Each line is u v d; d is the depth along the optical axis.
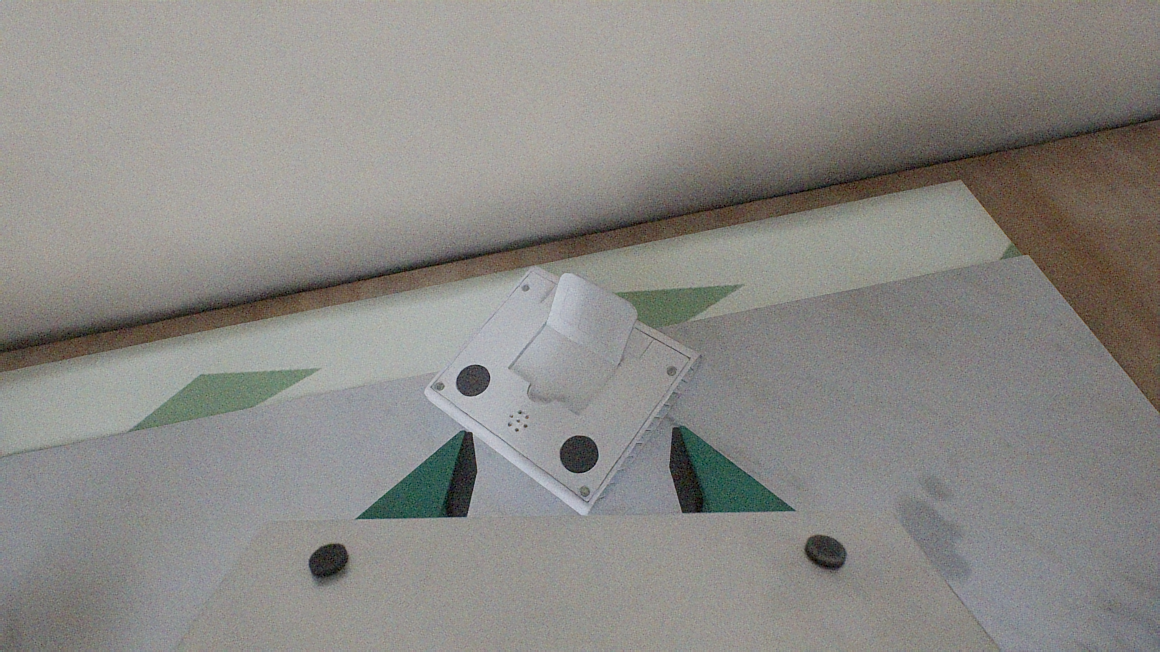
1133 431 0.186
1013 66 0.232
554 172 0.242
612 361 0.204
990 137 0.267
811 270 0.237
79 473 0.227
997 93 0.243
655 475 0.198
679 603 0.078
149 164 0.207
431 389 0.211
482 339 0.218
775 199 0.261
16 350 0.270
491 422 0.200
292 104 0.196
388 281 0.264
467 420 0.203
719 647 0.072
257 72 0.184
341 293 0.263
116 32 0.167
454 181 0.237
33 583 0.205
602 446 0.189
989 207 0.244
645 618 0.076
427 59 0.189
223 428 0.230
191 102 0.189
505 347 0.214
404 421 0.221
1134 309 0.210
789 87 0.223
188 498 0.215
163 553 0.205
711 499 0.128
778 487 0.190
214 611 0.079
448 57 0.190
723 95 0.221
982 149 0.273
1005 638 0.160
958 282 0.224
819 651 0.071
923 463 0.188
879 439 0.195
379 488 0.208
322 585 0.083
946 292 0.222
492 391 0.206
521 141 0.225
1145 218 0.231
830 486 0.188
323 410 0.229
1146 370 0.197
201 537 0.206
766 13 0.195
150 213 0.226
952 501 0.181
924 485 0.185
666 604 0.078
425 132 0.214
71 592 0.201
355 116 0.203
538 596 0.080
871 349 0.213
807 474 0.191
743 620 0.075
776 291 0.234
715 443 0.201
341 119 0.204
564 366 0.209
